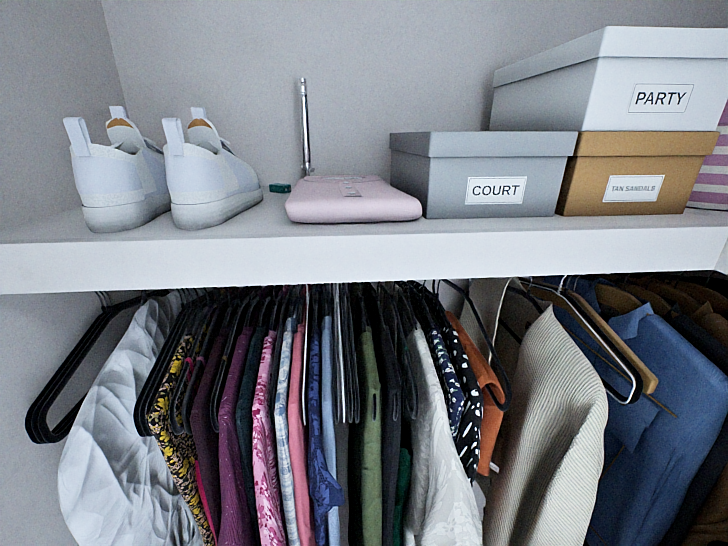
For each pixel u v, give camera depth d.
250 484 0.504
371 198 0.472
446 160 0.472
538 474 0.654
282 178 0.829
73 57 0.589
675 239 0.462
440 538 0.480
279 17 0.702
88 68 0.626
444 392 0.522
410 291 0.752
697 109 0.472
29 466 0.479
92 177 0.412
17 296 0.469
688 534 0.666
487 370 0.613
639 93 0.458
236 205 0.520
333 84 0.758
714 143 0.490
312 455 0.448
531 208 0.510
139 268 0.414
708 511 0.630
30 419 0.458
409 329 0.674
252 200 0.582
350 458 1.011
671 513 0.615
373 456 0.545
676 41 0.433
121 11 0.676
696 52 0.439
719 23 0.775
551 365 0.576
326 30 0.717
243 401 0.472
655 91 0.459
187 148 0.421
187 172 0.427
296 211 0.455
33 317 0.493
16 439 0.460
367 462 0.552
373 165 0.835
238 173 0.531
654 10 0.754
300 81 0.690
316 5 0.699
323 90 0.761
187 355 0.554
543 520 0.572
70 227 0.462
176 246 0.407
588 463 0.521
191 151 0.425
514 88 0.644
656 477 0.611
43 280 0.410
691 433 0.552
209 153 0.446
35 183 0.504
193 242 0.407
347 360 0.535
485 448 0.698
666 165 0.502
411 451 0.611
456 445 0.531
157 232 0.438
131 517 0.507
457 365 0.545
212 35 0.704
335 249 0.426
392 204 0.466
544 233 0.442
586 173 0.496
